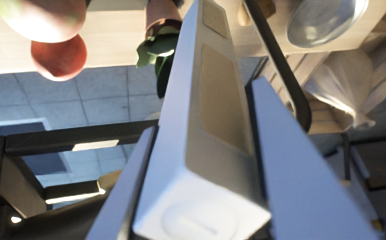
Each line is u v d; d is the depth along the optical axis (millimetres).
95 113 2170
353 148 3480
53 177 2889
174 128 63
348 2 494
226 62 98
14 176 189
